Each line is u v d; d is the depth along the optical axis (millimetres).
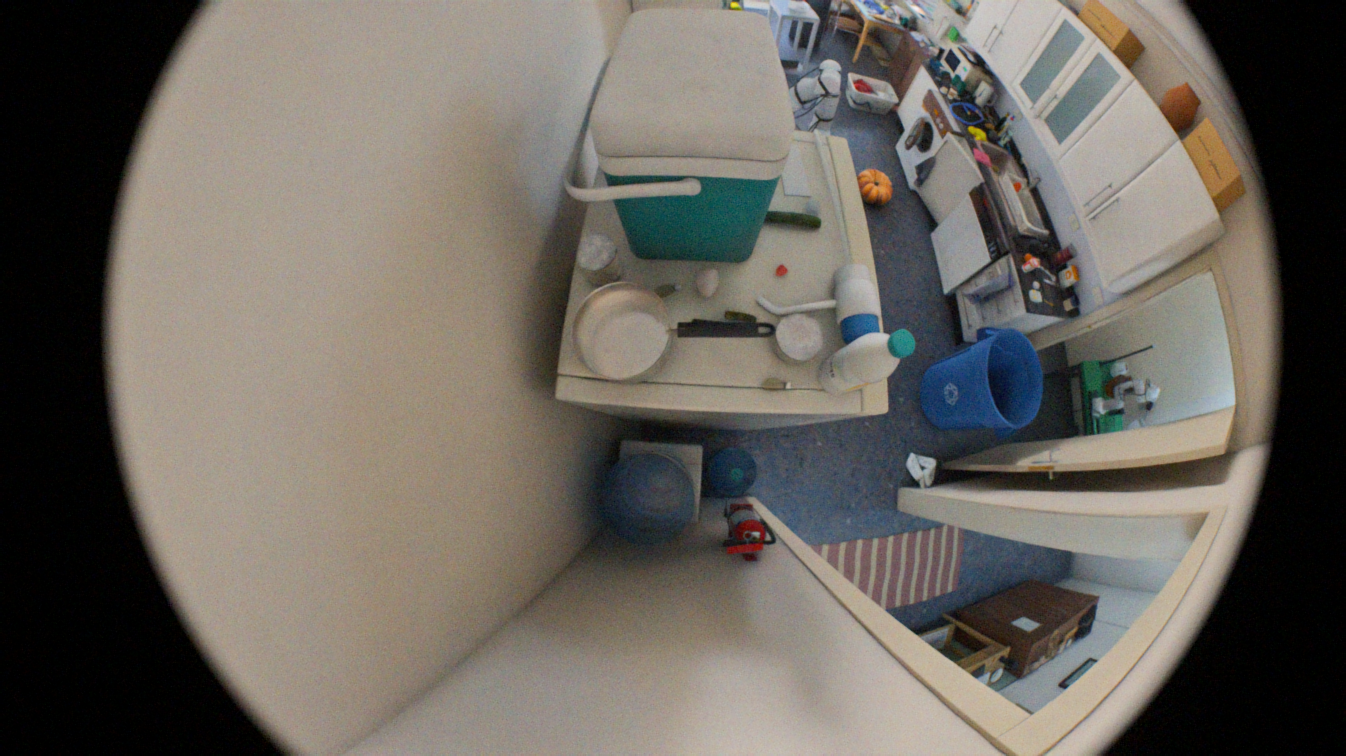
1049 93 1207
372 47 167
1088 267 1381
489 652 339
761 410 596
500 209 488
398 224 278
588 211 715
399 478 280
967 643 1430
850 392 605
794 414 614
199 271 64
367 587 189
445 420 378
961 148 1993
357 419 230
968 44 2131
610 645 446
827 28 3474
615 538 1110
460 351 416
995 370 1958
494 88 395
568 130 706
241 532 74
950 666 273
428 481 330
